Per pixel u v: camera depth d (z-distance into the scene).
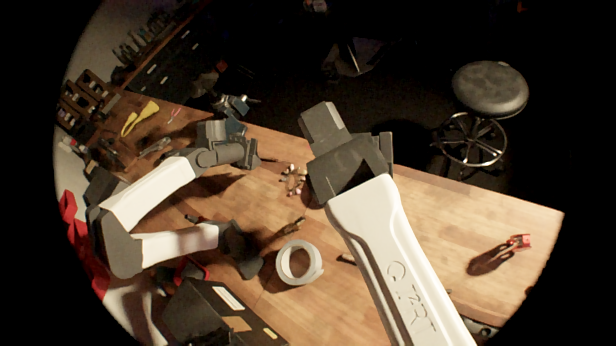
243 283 0.615
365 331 0.460
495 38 1.764
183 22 2.403
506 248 0.441
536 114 1.320
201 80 0.785
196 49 2.634
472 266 0.451
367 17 2.582
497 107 0.823
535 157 1.201
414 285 0.136
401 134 1.626
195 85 0.791
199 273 0.663
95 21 2.024
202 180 0.895
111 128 1.591
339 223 0.180
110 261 0.313
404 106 1.742
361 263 0.159
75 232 0.533
